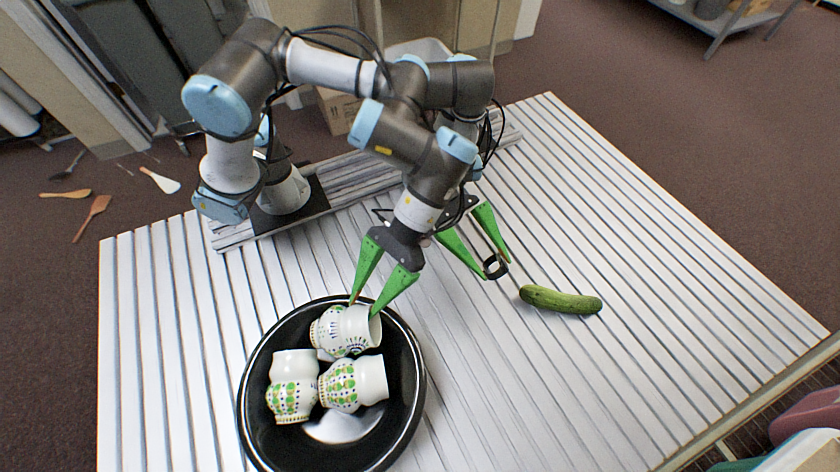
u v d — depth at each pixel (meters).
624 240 0.800
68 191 1.966
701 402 0.610
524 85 2.583
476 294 0.720
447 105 0.580
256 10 1.856
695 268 0.760
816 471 0.808
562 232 0.824
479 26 2.545
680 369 0.641
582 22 3.131
